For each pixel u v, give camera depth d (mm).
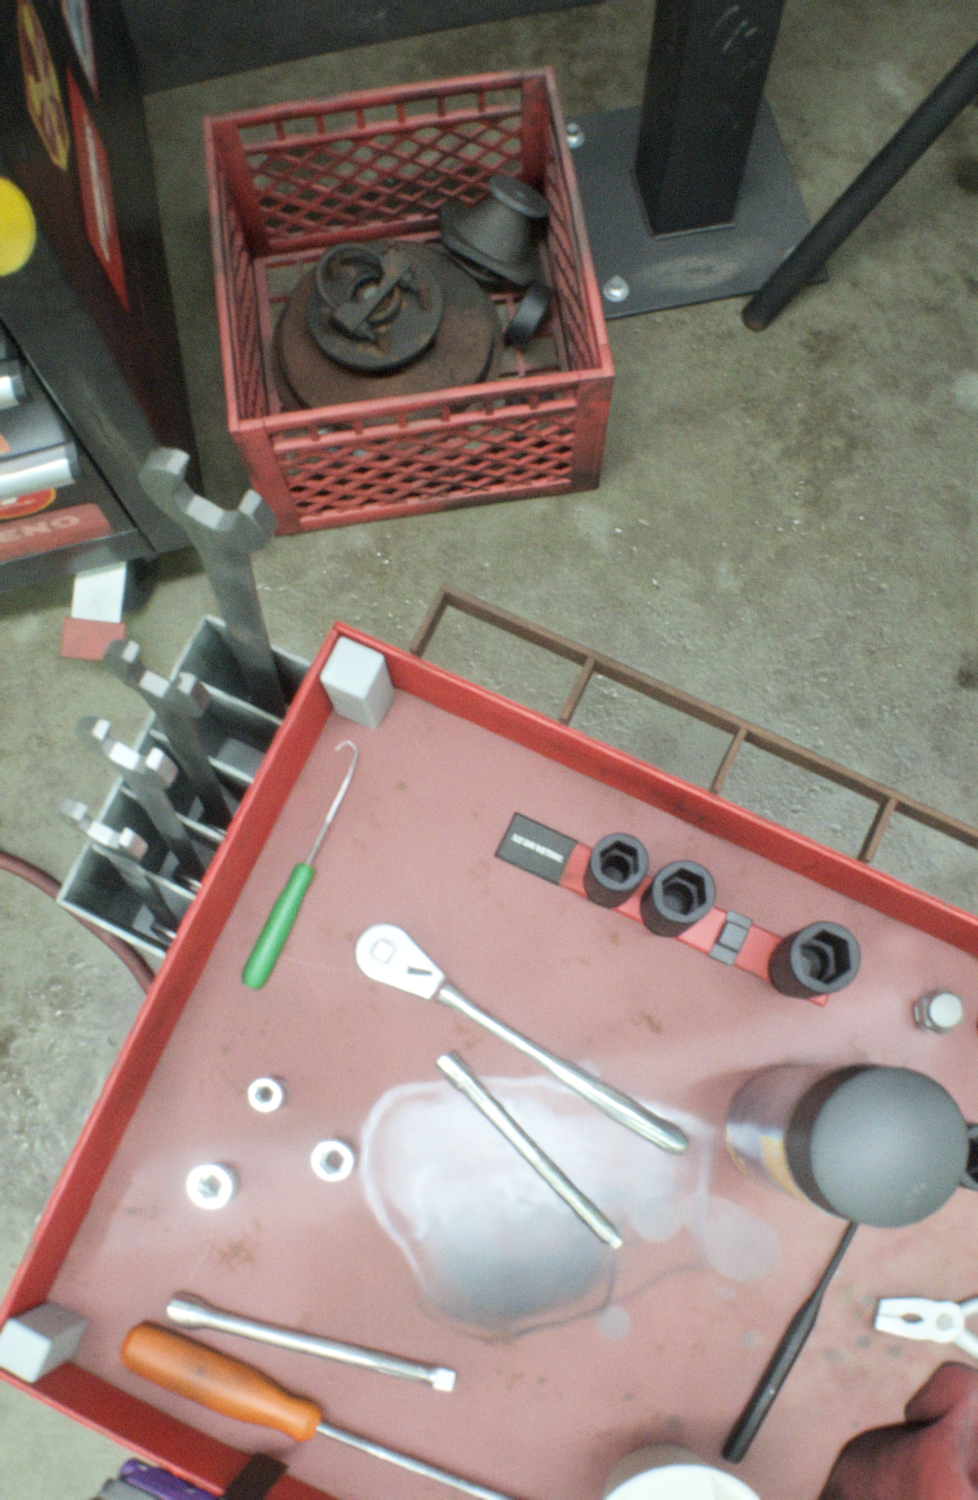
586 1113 801
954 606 1567
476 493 1548
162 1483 691
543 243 1635
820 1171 568
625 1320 780
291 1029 810
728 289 1626
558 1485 762
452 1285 783
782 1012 811
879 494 1591
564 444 1458
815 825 1523
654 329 1627
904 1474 726
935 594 1569
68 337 992
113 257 1114
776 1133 640
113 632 1446
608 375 1317
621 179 1653
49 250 885
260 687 820
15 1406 1409
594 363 1378
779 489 1591
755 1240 788
